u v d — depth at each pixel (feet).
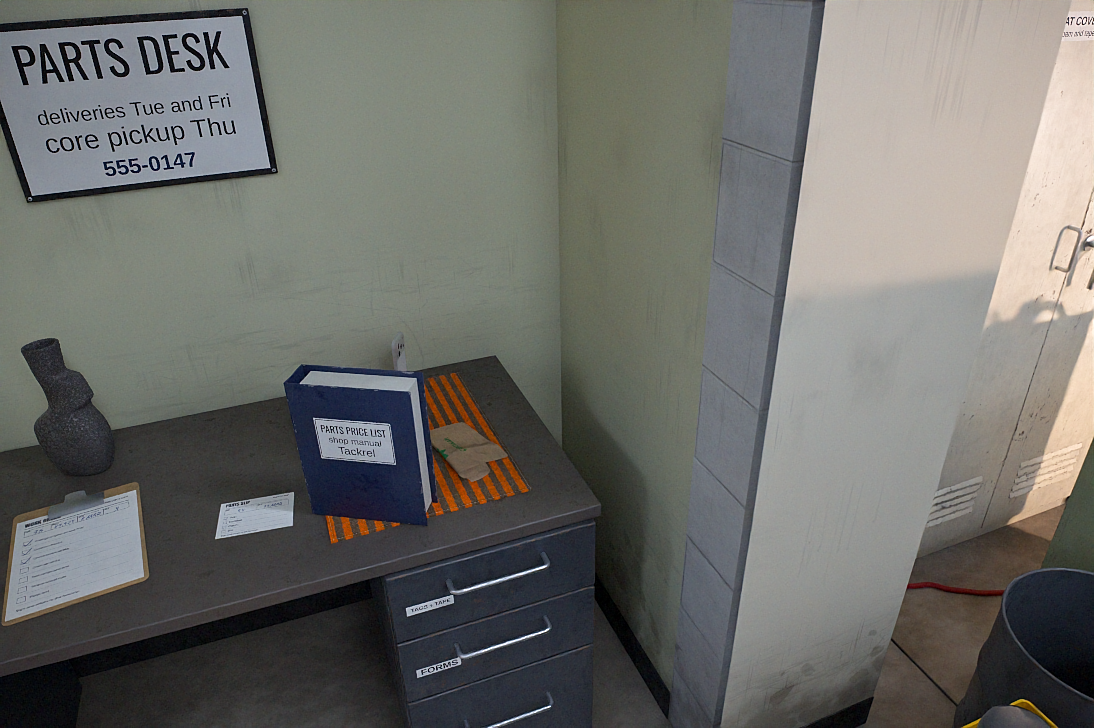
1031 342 6.557
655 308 4.888
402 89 5.307
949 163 3.586
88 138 4.688
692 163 4.124
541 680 5.244
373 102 5.275
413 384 4.218
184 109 4.818
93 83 4.565
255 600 4.060
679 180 4.290
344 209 5.539
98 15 4.452
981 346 6.310
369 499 4.495
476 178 5.805
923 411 4.394
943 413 4.478
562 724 5.573
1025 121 3.650
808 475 4.260
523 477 4.935
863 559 4.874
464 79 5.433
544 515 4.613
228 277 5.449
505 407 5.738
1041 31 3.429
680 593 5.376
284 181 5.294
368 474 4.399
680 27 3.965
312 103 5.130
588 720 5.671
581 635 5.180
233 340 5.672
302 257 5.584
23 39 4.329
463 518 4.603
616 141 4.946
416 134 5.486
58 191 4.757
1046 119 5.395
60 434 4.841
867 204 3.510
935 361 4.226
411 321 6.149
